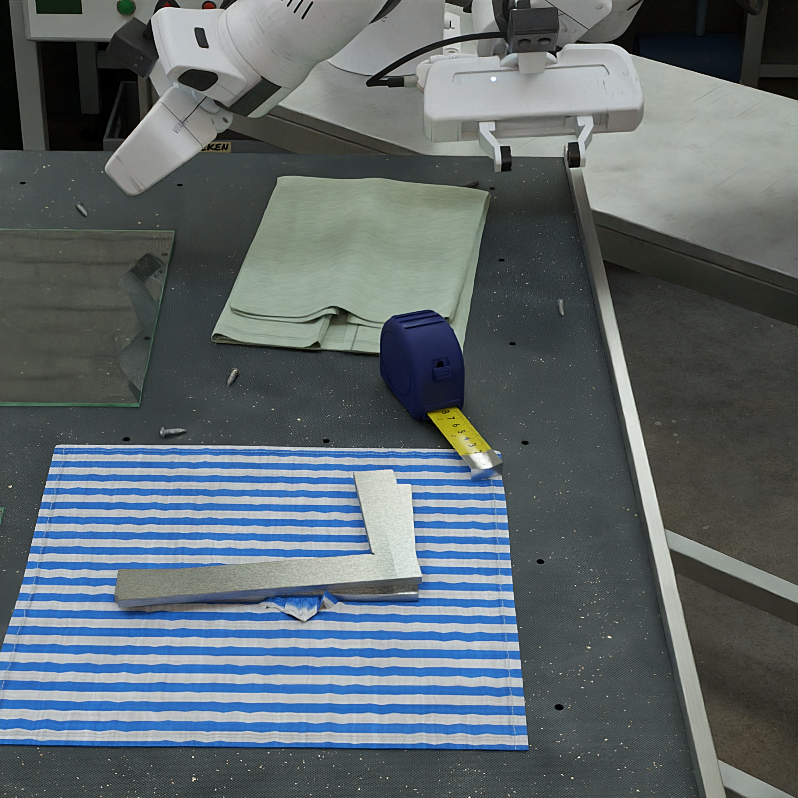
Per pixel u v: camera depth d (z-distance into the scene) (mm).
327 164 1814
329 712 1127
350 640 1186
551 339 1527
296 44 1511
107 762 1087
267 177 1786
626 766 1093
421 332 1399
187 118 1560
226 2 1642
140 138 1537
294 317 1537
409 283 1587
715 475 2890
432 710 1130
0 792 1064
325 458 1366
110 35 3041
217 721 1118
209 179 1780
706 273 1822
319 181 1749
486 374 1476
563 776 1084
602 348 1515
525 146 2004
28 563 1249
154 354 1494
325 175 1793
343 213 1691
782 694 2448
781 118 2084
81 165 1801
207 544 1271
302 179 1751
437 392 1398
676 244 1828
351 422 1412
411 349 1389
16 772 1078
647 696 1147
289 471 1351
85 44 3829
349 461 1364
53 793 1064
